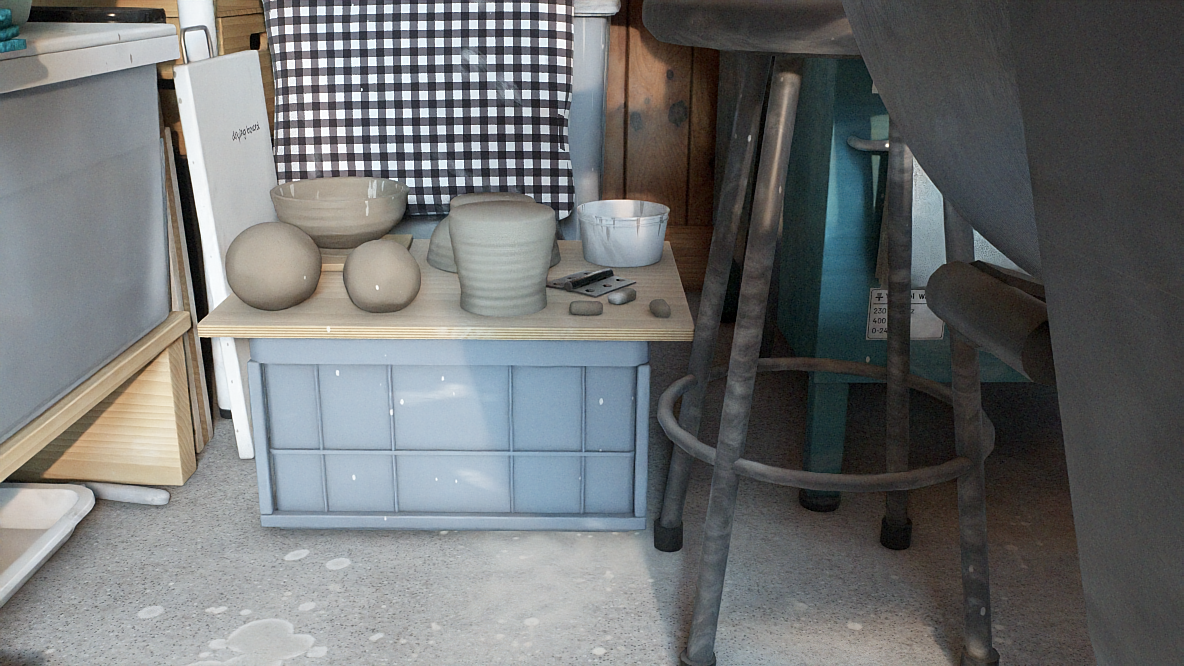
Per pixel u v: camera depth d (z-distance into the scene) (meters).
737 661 0.964
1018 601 1.060
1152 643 0.199
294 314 1.123
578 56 1.576
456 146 1.456
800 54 0.804
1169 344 0.166
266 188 1.443
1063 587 1.085
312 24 1.456
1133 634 0.205
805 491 1.245
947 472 0.873
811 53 0.800
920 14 0.290
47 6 1.406
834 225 1.118
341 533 1.176
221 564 1.113
